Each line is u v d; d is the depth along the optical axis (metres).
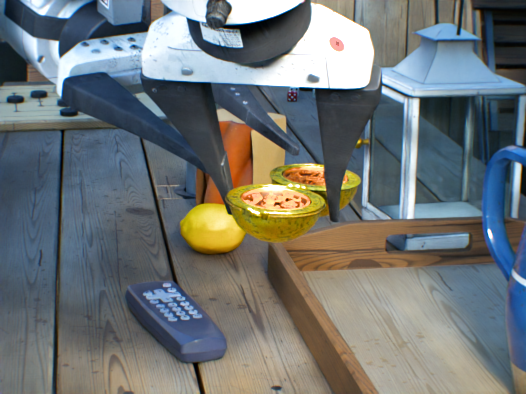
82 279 1.237
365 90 0.650
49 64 0.911
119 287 1.216
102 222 1.428
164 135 0.788
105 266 1.277
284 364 1.039
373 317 1.126
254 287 1.224
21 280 1.230
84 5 0.891
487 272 1.252
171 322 1.068
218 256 1.315
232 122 1.383
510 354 0.947
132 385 0.992
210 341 1.036
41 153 1.748
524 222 1.274
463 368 1.014
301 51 0.624
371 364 1.021
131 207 1.490
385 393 0.965
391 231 1.252
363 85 0.640
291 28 0.610
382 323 1.111
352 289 1.198
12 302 1.169
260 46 0.608
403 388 0.975
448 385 0.981
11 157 1.723
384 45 3.387
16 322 1.119
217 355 1.042
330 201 0.738
